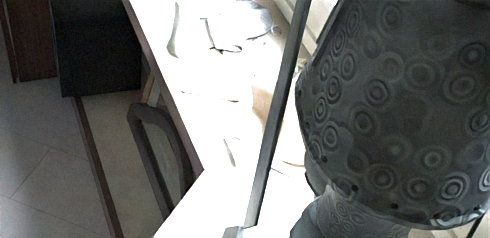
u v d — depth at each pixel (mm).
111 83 1889
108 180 1695
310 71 447
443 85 351
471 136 370
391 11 354
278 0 1206
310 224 496
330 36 417
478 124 367
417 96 359
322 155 416
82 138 1886
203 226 842
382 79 368
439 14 327
